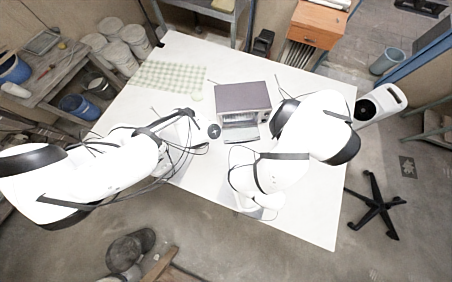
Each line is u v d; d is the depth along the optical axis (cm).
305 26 120.5
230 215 149.3
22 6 127.6
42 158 28.1
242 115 98.6
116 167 32.6
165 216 147.9
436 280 135.3
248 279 132.8
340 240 144.1
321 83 116.5
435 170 168.5
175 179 89.8
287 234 144.9
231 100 87.1
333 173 93.7
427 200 157.7
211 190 89.0
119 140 52.9
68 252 136.6
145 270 133.4
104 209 148.8
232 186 56.0
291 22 121.8
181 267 134.7
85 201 32.8
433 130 150.7
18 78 118.7
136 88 111.5
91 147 43.2
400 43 233.6
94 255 136.3
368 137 180.1
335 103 34.3
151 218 147.0
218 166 93.7
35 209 28.3
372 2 266.0
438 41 141.8
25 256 135.0
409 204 156.1
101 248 138.1
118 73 203.8
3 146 140.2
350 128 31.4
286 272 135.0
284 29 170.5
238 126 98.5
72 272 131.9
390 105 123.3
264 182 39.2
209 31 194.4
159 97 109.4
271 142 99.7
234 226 146.2
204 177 91.3
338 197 89.1
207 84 114.0
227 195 87.4
